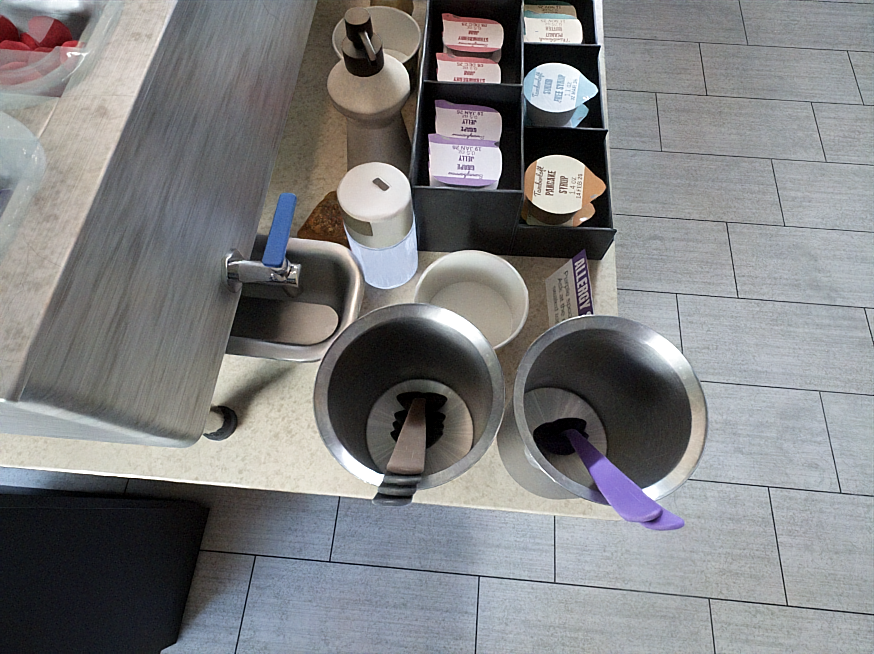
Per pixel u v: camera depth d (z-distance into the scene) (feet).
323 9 1.933
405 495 0.649
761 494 4.222
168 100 0.834
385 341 1.038
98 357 0.718
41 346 0.617
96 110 0.740
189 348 0.961
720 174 5.495
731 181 5.459
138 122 0.764
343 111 1.235
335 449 0.840
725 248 5.137
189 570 3.900
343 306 1.235
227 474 1.274
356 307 1.223
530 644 3.801
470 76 1.449
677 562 4.021
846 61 6.151
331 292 1.436
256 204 1.216
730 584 3.963
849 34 6.329
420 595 3.922
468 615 3.872
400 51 1.806
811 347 4.728
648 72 6.074
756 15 6.459
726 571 3.998
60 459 1.286
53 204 0.676
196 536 3.966
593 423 1.321
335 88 1.224
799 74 6.067
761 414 4.482
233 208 1.097
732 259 5.088
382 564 4.004
